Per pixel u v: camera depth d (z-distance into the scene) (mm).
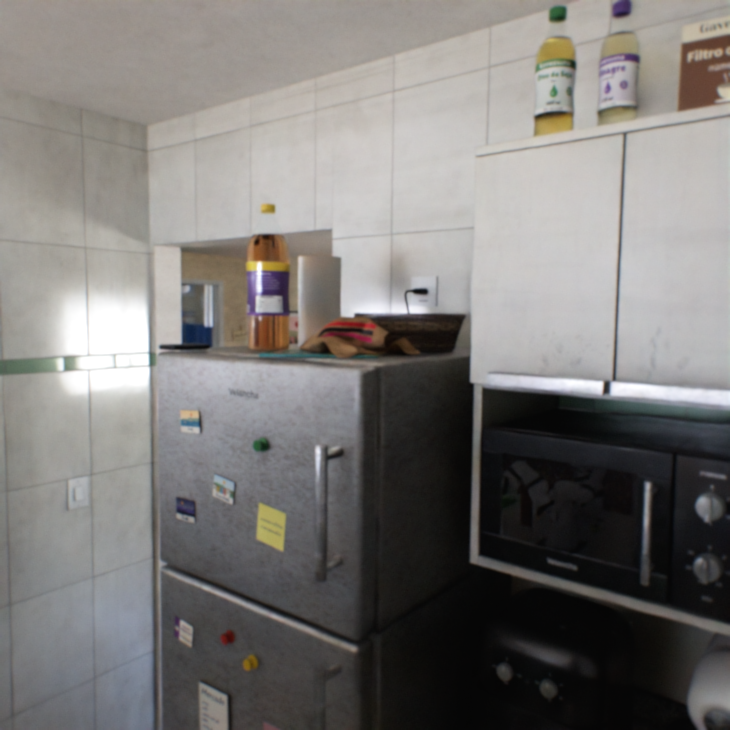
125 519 2626
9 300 2231
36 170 2278
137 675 2715
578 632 1300
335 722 1199
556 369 1180
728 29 1082
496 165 1231
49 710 2430
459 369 1380
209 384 1370
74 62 1950
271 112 2174
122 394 2582
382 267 1928
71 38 1779
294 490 1231
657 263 1065
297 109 2102
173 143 2509
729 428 1296
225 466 1353
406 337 1458
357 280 1990
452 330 1475
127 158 2543
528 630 1309
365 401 1130
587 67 1530
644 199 1072
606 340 1122
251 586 1323
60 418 2393
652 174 1063
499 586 1592
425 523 1308
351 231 1992
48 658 2414
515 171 1208
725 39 1085
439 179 1791
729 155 995
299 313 1668
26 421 2299
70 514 2445
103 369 2514
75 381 2429
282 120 2146
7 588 2284
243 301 7530
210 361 1364
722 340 1014
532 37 1607
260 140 2215
